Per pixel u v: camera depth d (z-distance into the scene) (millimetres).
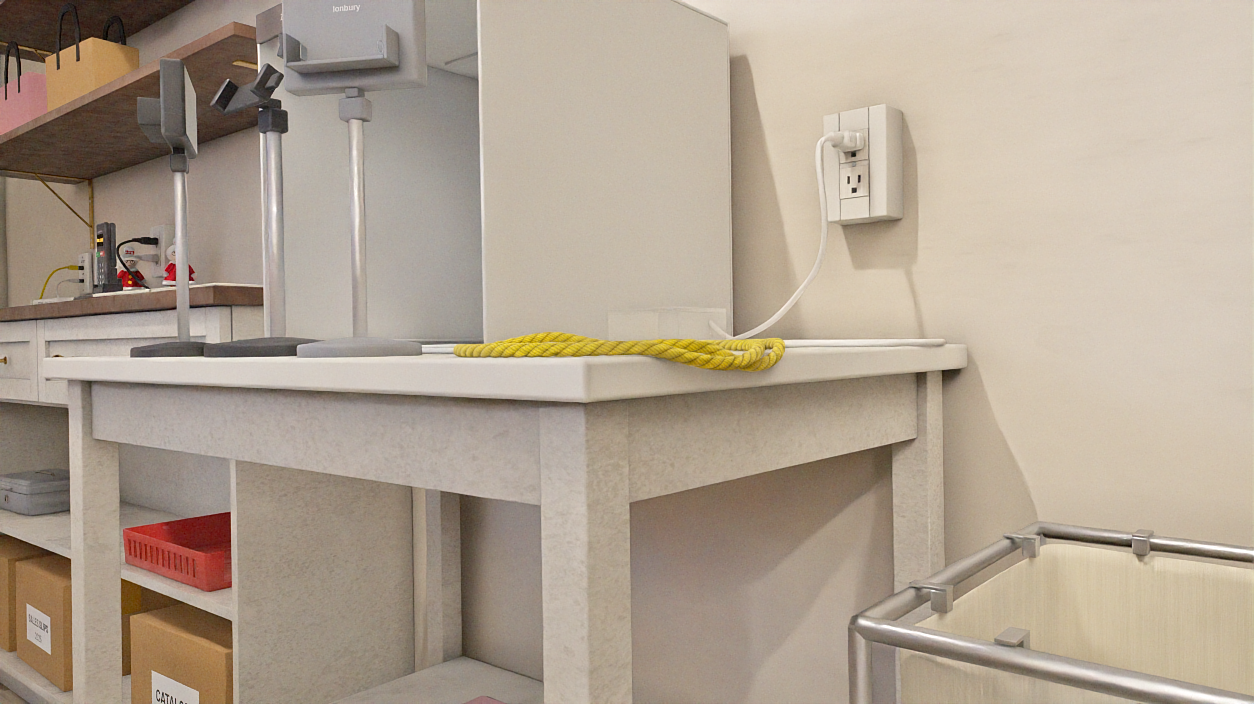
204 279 2104
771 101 1109
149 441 957
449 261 1276
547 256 871
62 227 2683
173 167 953
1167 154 838
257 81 820
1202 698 464
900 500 940
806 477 1087
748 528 1142
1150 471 852
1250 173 798
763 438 702
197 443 885
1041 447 913
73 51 2056
